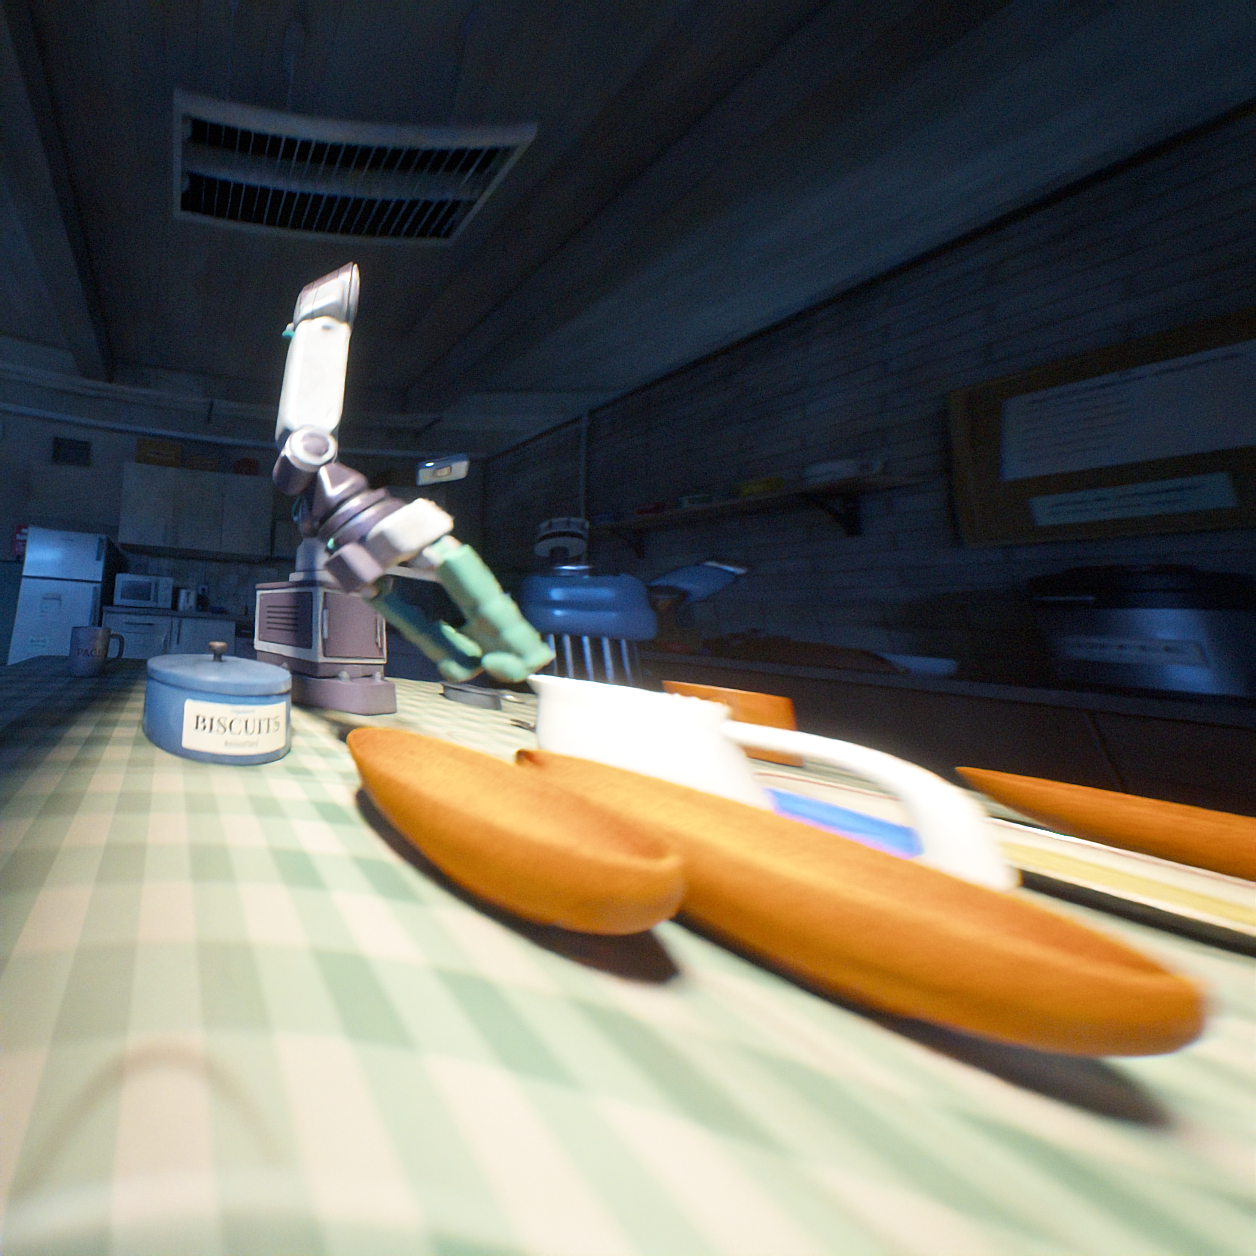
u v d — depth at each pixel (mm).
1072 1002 171
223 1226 101
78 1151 106
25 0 1622
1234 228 1609
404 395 3316
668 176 1984
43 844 196
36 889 170
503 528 3069
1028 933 206
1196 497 1550
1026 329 1756
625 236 2059
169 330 2764
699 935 215
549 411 3401
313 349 339
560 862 162
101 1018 128
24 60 1580
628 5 1671
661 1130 134
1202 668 1406
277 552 2906
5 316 2853
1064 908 343
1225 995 284
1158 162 1701
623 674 1496
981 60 1988
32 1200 101
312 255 2253
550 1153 121
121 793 243
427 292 2483
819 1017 189
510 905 184
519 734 531
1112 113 2230
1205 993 175
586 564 1597
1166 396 1596
